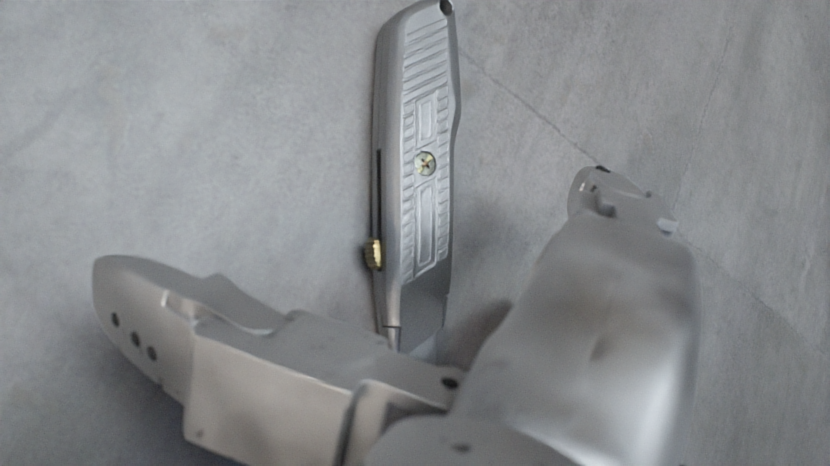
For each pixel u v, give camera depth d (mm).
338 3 244
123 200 200
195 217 211
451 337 261
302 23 236
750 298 373
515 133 286
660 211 172
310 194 233
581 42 312
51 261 189
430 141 237
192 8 215
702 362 346
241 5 224
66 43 194
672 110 345
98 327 194
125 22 203
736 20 384
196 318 125
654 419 93
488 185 276
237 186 219
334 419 110
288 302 226
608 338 102
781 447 382
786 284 394
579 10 312
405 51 233
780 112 403
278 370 110
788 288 395
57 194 190
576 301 108
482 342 269
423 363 122
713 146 363
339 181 240
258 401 114
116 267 135
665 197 338
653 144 335
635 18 334
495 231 277
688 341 105
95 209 196
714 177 361
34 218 187
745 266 372
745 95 383
